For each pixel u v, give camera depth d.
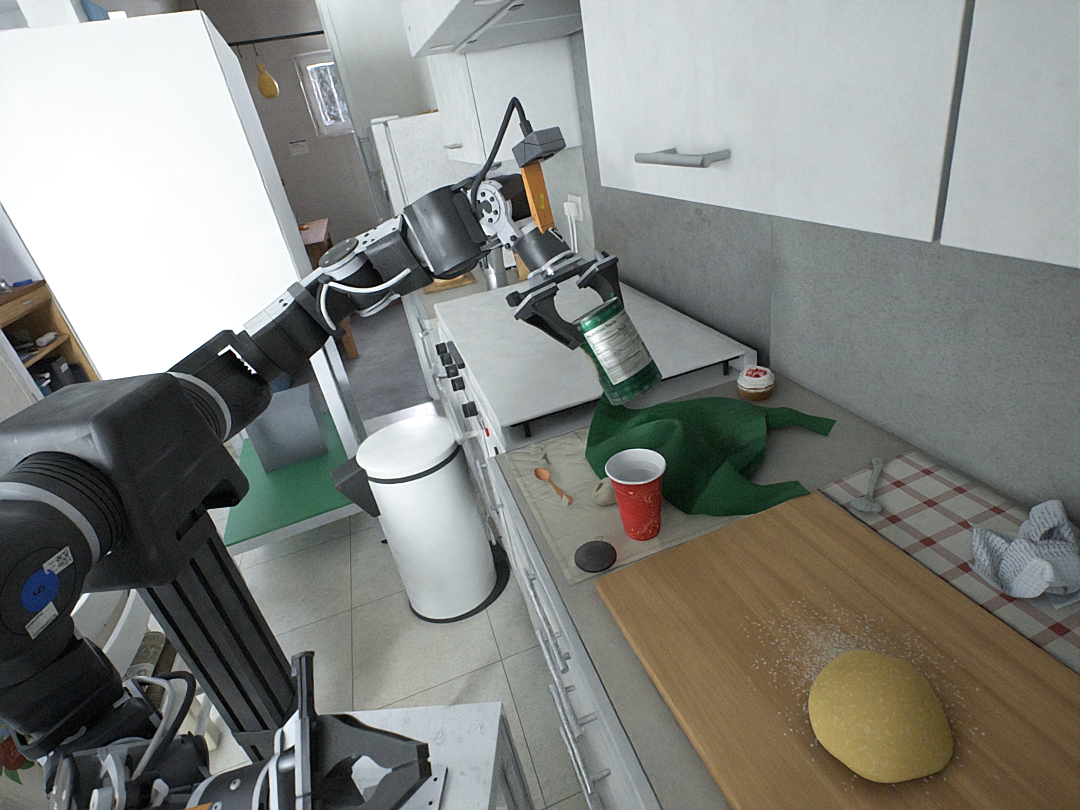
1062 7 0.294
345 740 0.370
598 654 0.640
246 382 0.662
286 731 0.390
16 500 0.432
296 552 2.278
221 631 0.606
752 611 0.636
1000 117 0.336
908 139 0.394
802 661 0.574
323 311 0.686
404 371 3.803
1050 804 0.438
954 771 0.468
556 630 1.058
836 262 0.923
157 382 0.529
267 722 0.673
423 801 0.894
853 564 0.672
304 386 2.542
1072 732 0.479
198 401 0.597
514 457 1.029
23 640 0.395
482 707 1.031
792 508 0.773
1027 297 0.662
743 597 0.655
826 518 0.746
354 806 0.361
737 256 1.177
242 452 2.608
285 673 0.707
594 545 0.783
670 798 0.500
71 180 1.471
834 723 0.487
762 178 0.547
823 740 0.488
